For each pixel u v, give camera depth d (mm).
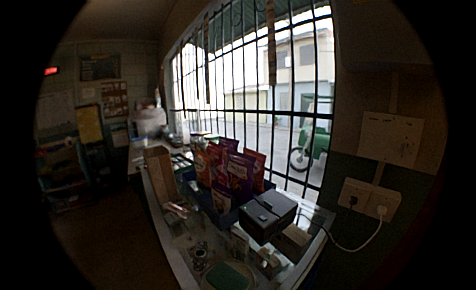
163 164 460
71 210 1227
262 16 1554
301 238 427
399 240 243
